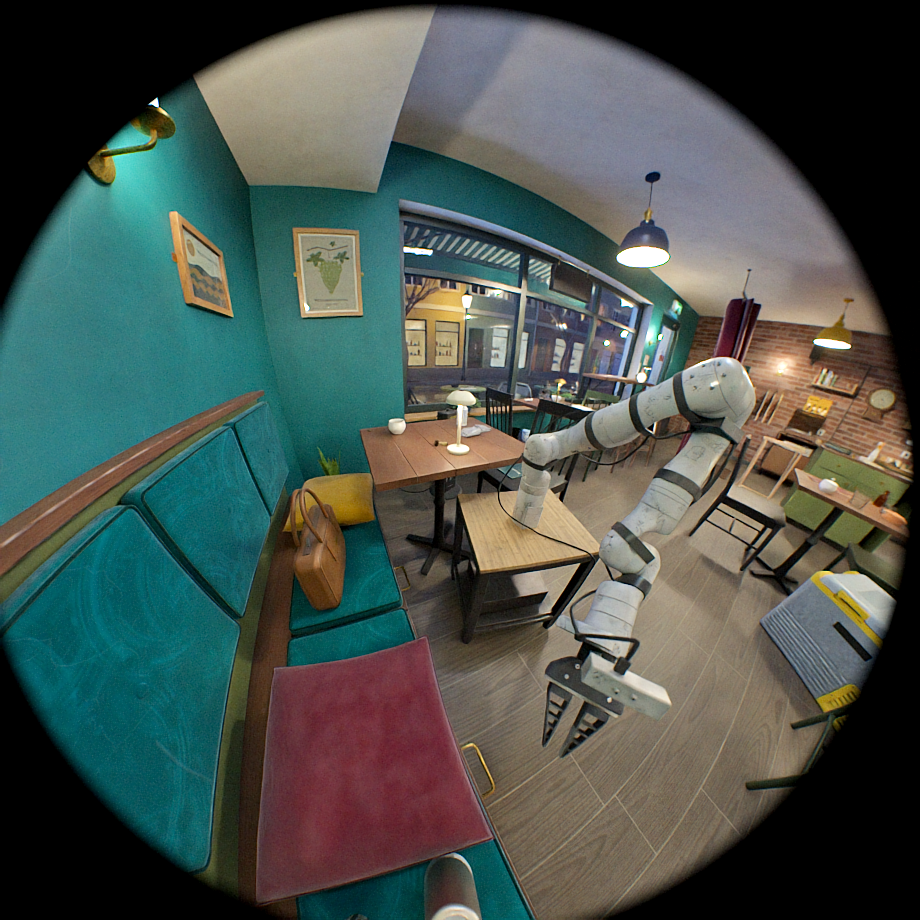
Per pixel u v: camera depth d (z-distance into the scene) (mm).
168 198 281
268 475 796
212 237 503
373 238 1099
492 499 894
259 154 541
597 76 357
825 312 1133
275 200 794
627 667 168
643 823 296
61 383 154
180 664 222
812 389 1696
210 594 361
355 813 180
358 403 1597
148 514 252
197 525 358
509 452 899
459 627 955
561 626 285
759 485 2113
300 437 1533
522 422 2331
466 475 2232
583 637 225
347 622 580
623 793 377
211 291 536
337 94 369
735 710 467
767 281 1248
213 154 387
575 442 534
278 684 338
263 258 929
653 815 305
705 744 417
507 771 486
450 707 669
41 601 85
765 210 614
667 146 560
